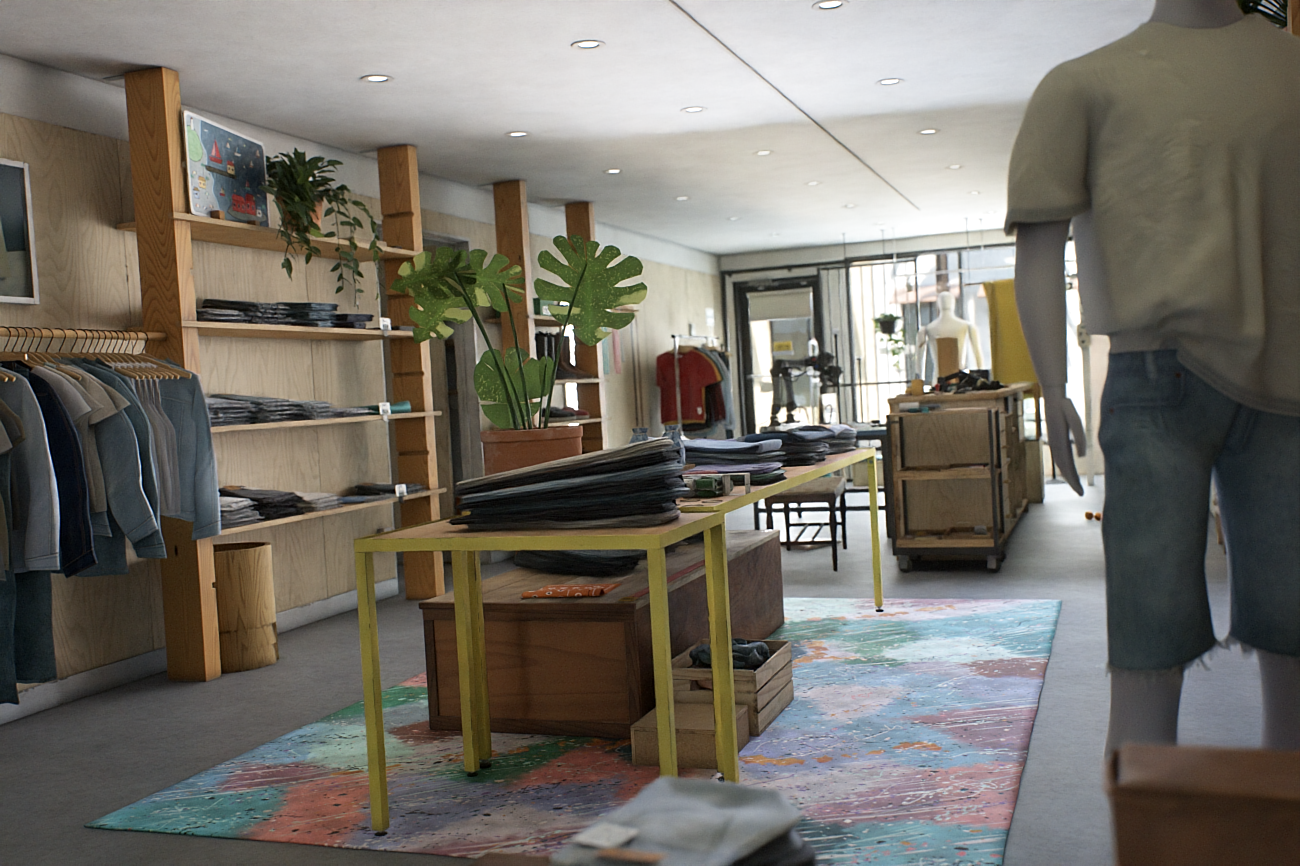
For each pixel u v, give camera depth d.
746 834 1.471
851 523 9.046
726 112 6.238
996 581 6.224
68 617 4.771
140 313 5.188
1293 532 2.067
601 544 2.802
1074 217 2.151
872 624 5.301
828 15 4.685
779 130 6.760
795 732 3.740
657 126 6.474
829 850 2.792
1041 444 9.908
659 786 1.688
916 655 4.672
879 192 9.251
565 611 3.817
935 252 12.298
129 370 4.556
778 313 12.941
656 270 11.190
